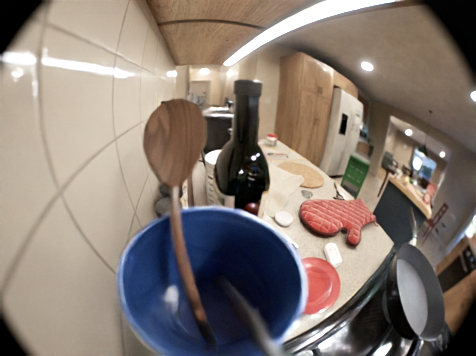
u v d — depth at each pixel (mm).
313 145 2226
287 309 68
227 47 351
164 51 266
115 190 131
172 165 130
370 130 3110
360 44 589
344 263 230
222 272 189
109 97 94
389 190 810
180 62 505
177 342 55
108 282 74
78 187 64
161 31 168
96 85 63
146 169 263
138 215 198
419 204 428
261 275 140
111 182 123
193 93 8735
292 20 117
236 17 148
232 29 210
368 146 2692
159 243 116
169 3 71
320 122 2019
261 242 124
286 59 1685
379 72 897
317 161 2438
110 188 120
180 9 98
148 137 123
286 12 103
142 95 199
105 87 79
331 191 473
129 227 157
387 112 2156
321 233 293
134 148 195
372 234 285
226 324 146
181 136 136
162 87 352
